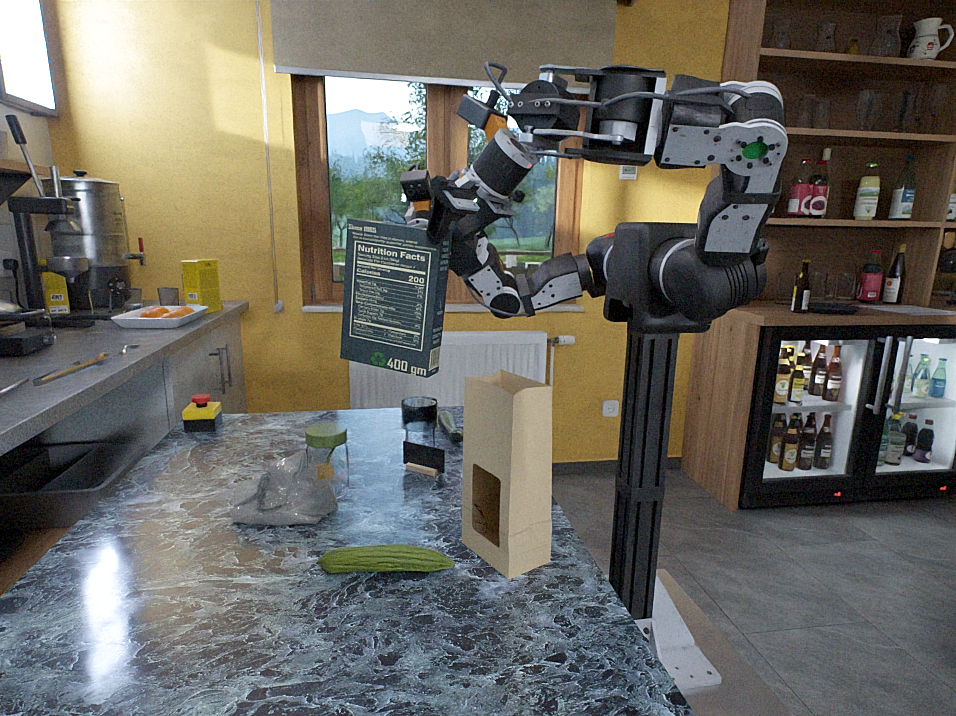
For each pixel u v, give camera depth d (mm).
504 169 642
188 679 630
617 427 2963
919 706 1567
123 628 706
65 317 1877
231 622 719
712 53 2623
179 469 1158
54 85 2220
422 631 709
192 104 2311
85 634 695
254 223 2448
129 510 991
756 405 2485
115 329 1765
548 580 818
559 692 622
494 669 651
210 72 2298
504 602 768
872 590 2067
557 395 2865
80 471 1557
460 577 820
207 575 813
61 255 2058
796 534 2435
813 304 2694
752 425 2515
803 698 1579
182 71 2281
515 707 601
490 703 605
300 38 2271
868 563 2236
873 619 1912
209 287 2125
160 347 1530
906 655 1754
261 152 2392
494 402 808
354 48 2311
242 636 695
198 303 2080
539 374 2712
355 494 1065
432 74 2382
